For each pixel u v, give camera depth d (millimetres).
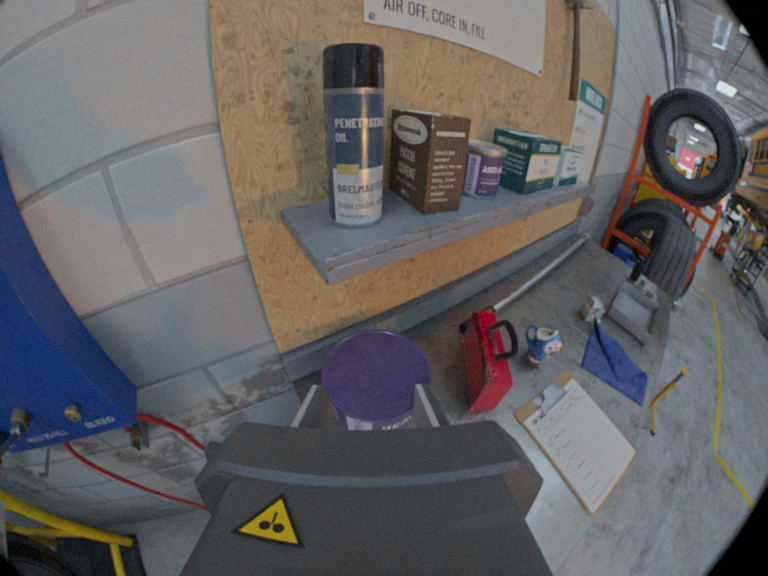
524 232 814
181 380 454
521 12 334
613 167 1242
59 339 210
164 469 576
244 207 338
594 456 368
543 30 382
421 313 705
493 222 356
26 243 168
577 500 307
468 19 312
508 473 57
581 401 484
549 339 544
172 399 464
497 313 750
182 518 801
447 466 62
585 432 419
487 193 398
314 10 228
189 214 320
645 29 682
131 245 291
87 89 155
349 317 574
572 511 293
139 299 333
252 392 583
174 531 731
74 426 255
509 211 365
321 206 371
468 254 688
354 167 270
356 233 306
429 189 325
